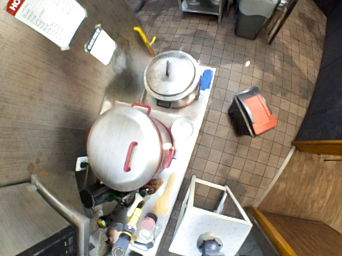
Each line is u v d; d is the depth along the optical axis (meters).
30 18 0.209
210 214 0.708
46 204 0.337
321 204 1.130
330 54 0.946
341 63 0.720
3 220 0.170
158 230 0.761
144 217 0.783
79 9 0.358
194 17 1.621
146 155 0.460
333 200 1.069
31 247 0.169
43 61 0.339
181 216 1.176
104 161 0.490
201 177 1.541
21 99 0.308
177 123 0.679
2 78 0.215
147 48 1.015
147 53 1.047
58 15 0.295
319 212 1.126
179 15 1.673
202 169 1.543
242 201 1.422
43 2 0.213
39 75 0.347
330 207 1.074
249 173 1.423
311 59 1.220
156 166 0.475
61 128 0.529
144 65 1.079
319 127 0.925
